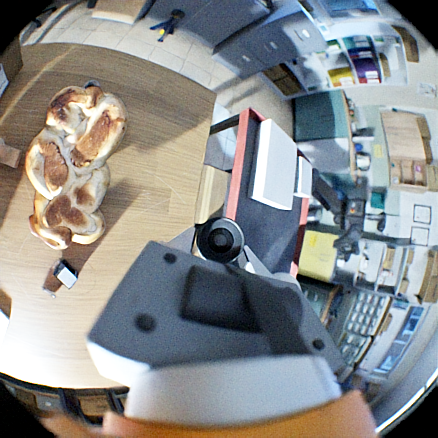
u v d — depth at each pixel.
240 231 0.134
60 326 0.168
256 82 1.630
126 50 0.701
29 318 0.123
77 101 0.125
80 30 0.350
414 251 1.057
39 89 0.102
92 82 0.165
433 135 0.769
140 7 0.419
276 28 0.693
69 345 0.172
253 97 1.614
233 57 1.149
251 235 0.499
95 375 0.194
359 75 0.989
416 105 0.865
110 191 0.233
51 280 0.169
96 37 0.489
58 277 0.165
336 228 2.140
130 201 0.258
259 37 0.840
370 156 1.714
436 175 0.777
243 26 0.799
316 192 1.320
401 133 1.127
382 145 1.565
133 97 0.226
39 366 0.098
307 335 0.056
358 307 1.565
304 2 0.422
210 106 0.334
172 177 0.303
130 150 0.245
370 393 0.732
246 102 1.549
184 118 0.299
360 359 1.286
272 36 0.795
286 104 2.108
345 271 1.926
